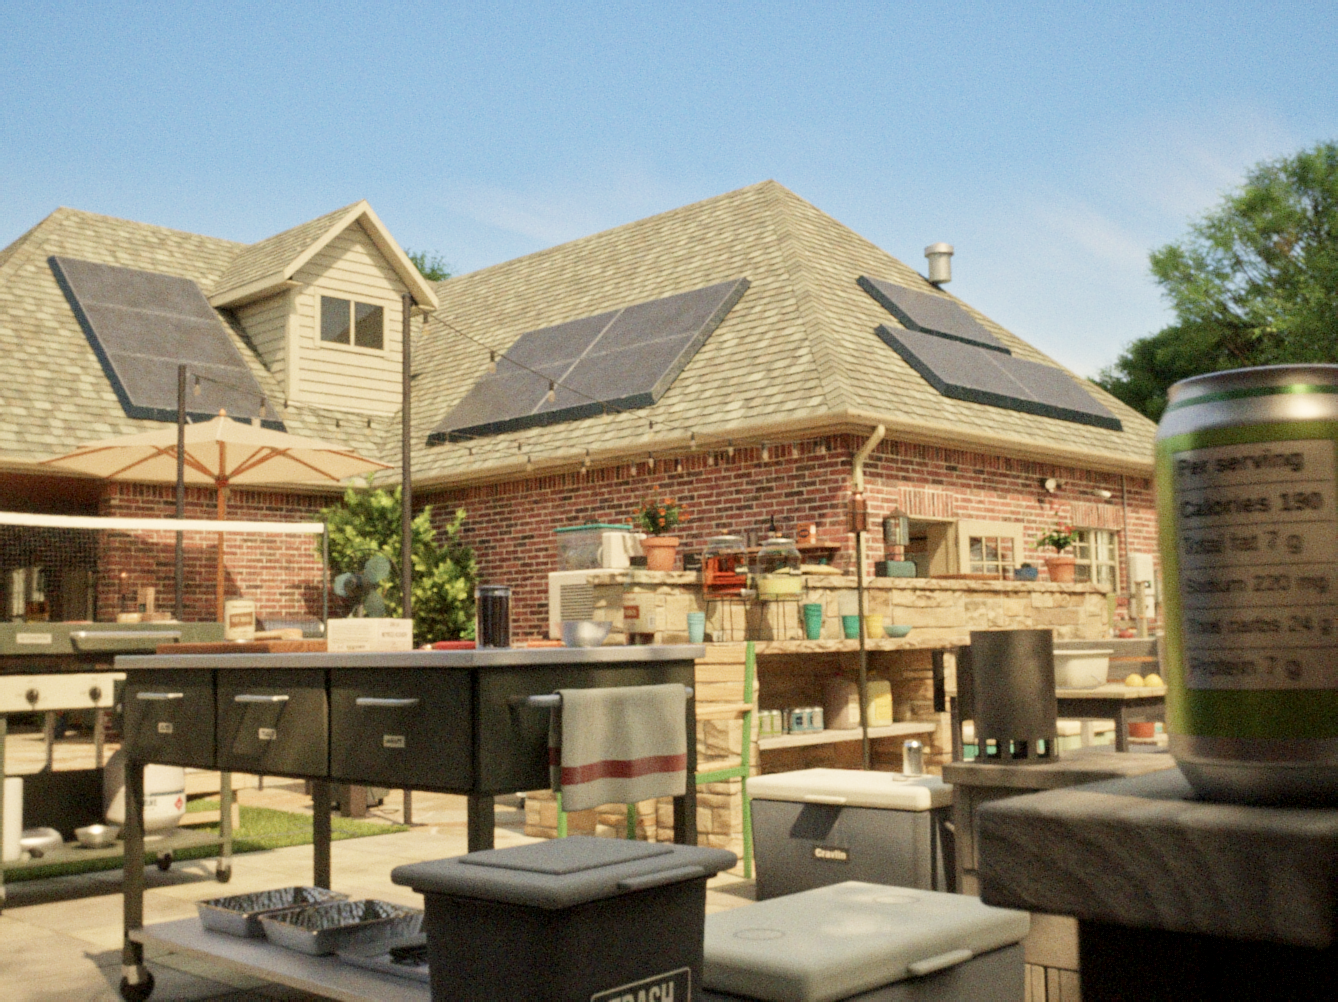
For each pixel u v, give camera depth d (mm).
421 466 16853
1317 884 345
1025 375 16330
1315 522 384
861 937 2333
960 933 2433
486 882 1934
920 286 17891
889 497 13201
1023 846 401
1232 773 390
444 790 2776
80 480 15503
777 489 13298
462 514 16588
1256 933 355
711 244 17732
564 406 15608
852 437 12864
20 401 15034
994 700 3182
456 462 16335
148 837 5521
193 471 15154
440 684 2775
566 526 15313
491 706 2735
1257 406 393
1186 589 404
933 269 18163
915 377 14312
